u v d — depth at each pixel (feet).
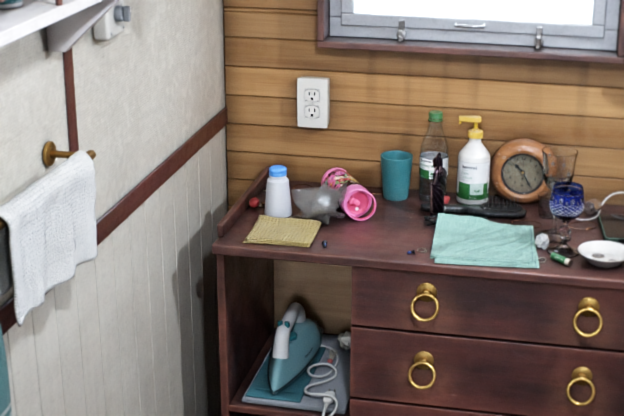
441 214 8.192
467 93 8.642
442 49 8.352
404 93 8.757
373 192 8.916
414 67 8.671
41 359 6.181
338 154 9.048
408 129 8.846
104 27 6.455
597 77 8.372
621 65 8.301
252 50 8.925
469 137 8.521
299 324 9.010
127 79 7.081
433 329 7.794
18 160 5.742
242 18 8.857
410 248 7.852
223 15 8.892
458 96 8.666
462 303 7.681
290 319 8.693
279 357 8.538
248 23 8.860
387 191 8.726
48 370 6.279
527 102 8.557
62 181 5.581
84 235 5.882
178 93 8.026
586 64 8.359
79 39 5.933
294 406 8.390
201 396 9.122
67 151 6.021
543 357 7.674
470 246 7.841
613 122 8.455
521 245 7.852
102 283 6.949
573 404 7.738
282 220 8.263
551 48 8.328
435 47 8.362
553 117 8.549
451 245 7.860
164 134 7.815
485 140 8.738
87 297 6.740
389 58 8.693
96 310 6.888
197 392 9.010
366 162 9.016
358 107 8.880
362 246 7.890
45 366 6.237
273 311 9.589
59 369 6.421
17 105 5.683
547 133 8.600
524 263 7.569
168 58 7.770
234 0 8.824
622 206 8.603
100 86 6.681
